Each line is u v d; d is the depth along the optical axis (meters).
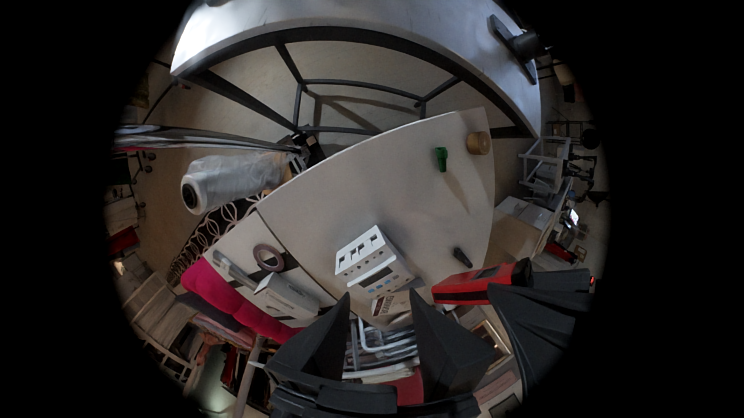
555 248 1.105
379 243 0.135
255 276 0.383
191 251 0.997
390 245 0.154
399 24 0.059
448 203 0.171
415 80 0.661
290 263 0.366
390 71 0.631
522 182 1.007
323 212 0.158
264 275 0.382
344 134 0.799
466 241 0.210
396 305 0.220
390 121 0.787
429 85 0.676
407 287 0.207
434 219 0.178
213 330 0.441
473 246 0.221
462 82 0.643
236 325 0.522
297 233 0.165
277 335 0.713
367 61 0.591
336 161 0.137
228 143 0.188
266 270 0.374
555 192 0.521
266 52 0.446
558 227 0.495
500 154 0.925
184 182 0.207
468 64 0.080
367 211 0.163
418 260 0.207
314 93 0.663
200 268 0.498
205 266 0.533
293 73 0.425
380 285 0.144
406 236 0.184
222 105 0.548
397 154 0.140
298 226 0.161
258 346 1.747
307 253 0.178
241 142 0.228
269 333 0.657
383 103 0.733
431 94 0.527
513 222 0.890
